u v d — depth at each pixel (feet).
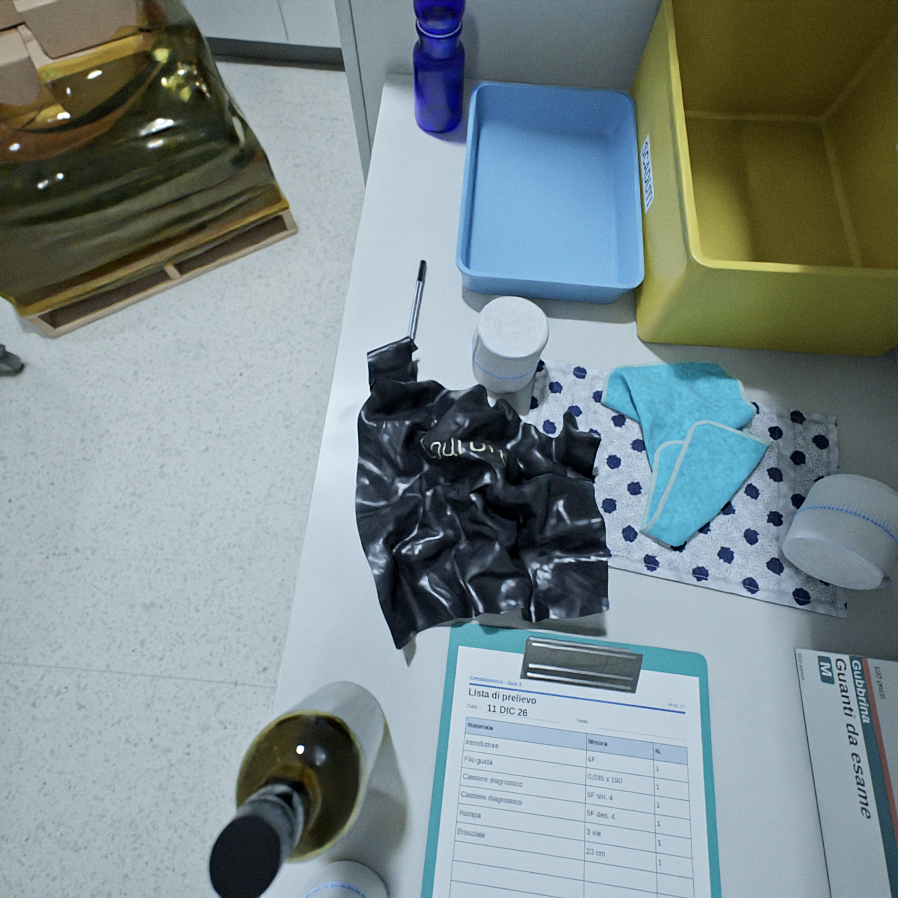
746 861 1.181
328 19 5.615
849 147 1.825
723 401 1.538
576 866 1.165
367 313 1.674
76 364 4.909
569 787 1.216
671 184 1.432
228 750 3.821
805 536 1.254
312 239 5.428
